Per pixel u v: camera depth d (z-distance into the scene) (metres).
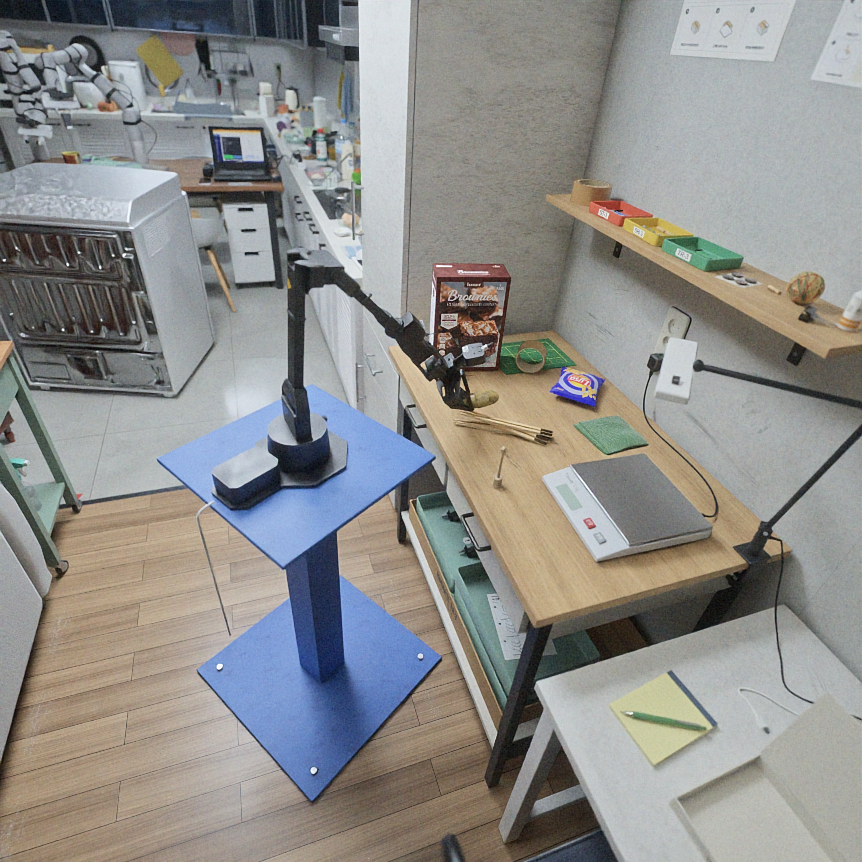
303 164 3.533
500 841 1.368
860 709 0.953
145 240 2.379
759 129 1.046
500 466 1.142
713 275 1.036
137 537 2.067
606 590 0.975
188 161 3.932
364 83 1.676
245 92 5.543
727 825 0.793
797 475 1.073
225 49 5.290
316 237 2.979
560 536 1.073
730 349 1.182
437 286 1.395
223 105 5.122
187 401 2.801
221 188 3.453
